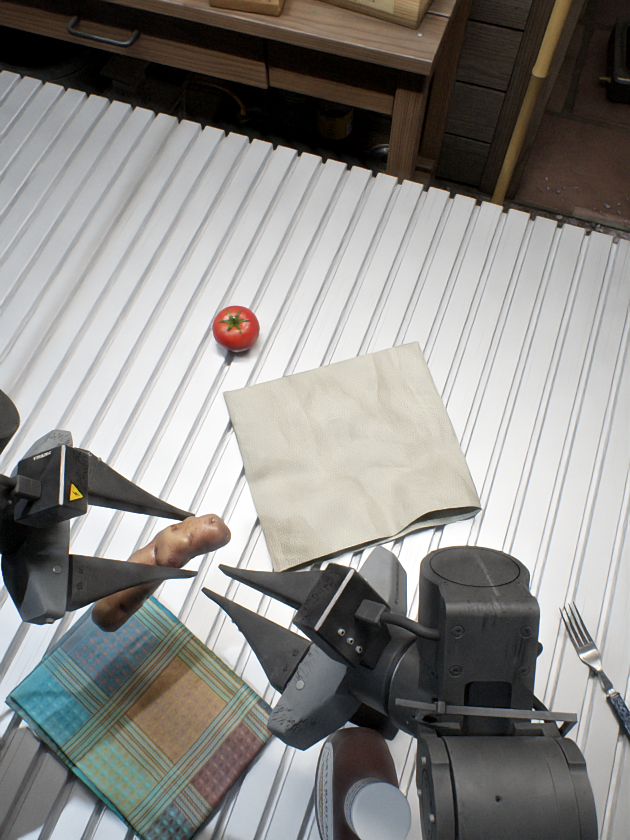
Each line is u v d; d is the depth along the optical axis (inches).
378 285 36.77
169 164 40.29
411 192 39.36
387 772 21.78
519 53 60.95
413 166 48.51
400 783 27.59
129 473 32.50
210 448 33.00
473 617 13.56
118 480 22.07
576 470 32.46
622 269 37.12
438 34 40.49
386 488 31.98
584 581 30.35
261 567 30.67
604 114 80.95
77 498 17.24
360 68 42.49
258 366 35.34
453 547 16.13
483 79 64.33
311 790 27.09
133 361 35.50
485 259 37.44
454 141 71.52
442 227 38.92
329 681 17.09
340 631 15.26
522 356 35.51
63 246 37.91
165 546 22.95
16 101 42.43
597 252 37.59
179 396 34.67
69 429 33.44
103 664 28.55
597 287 36.66
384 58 40.35
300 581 19.94
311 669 17.52
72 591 19.46
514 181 73.43
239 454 32.87
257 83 45.97
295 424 32.93
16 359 35.03
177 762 27.01
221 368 34.83
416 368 34.29
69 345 35.35
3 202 39.19
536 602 13.67
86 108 42.16
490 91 65.19
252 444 32.36
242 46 43.80
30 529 18.93
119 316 36.10
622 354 35.54
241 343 33.81
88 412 33.80
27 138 41.28
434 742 13.01
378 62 40.71
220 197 39.88
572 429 33.84
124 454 32.89
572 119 80.86
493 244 38.42
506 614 13.55
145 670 28.45
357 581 15.62
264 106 69.71
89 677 28.32
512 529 31.81
